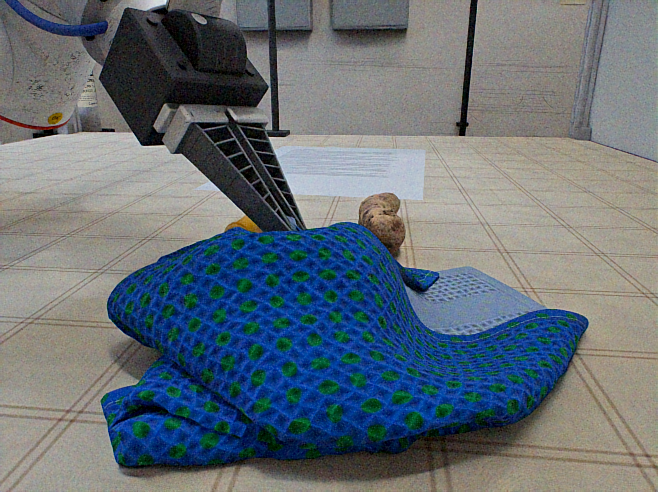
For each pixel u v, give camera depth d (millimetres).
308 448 170
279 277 211
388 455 189
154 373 205
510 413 182
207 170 264
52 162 831
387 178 695
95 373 241
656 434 200
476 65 2443
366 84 2530
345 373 181
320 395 174
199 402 192
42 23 288
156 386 195
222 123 269
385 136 1175
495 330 262
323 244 223
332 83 2546
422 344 239
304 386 177
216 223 486
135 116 270
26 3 319
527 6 2331
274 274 211
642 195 595
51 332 280
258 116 292
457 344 256
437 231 459
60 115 395
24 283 346
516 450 191
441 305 306
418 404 175
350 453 190
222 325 199
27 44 334
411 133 2589
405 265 377
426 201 569
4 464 185
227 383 189
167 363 216
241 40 277
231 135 271
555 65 2405
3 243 429
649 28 864
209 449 180
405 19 2317
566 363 224
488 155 893
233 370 189
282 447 183
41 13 323
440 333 267
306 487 174
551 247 416
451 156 883
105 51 284
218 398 196
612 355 256
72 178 701
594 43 1059
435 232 457
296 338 192
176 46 262
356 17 2337
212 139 272
